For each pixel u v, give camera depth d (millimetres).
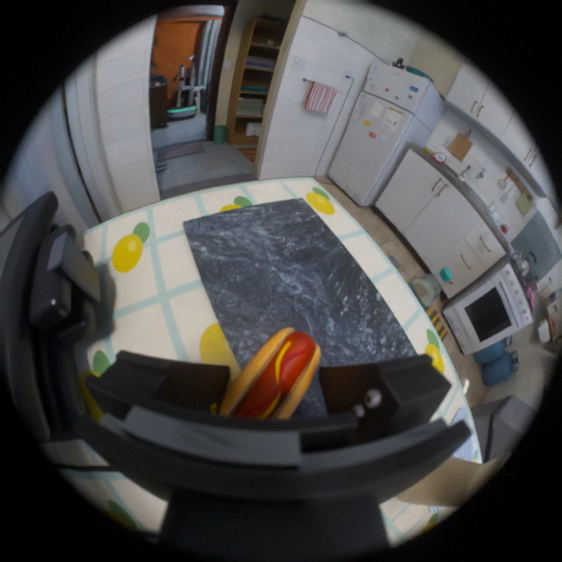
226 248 207
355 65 813
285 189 299
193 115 2745
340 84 998
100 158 642
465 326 1052
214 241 209
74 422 54
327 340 176
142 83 479
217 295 177
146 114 680
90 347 117
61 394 59
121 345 130
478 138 694
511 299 627
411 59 657
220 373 112
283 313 182
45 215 80
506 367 738
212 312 170
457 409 149
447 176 941
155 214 217
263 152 1442
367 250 263
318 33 504
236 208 245
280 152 1495
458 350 1140
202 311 168
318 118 1294
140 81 458
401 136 1054
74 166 517
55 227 113
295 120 1245
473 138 744
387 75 758
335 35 518
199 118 2787
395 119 991
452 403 155
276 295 190
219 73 1247
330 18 354
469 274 1043
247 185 285
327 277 215
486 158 730
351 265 234
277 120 1189
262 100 1663
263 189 287
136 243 188
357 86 1036
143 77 446
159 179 1444
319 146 1600
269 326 172
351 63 792
